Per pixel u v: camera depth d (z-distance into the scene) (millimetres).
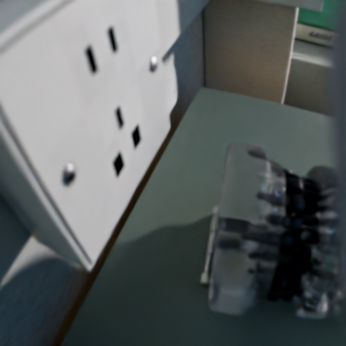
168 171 245
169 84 286
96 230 108
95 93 88
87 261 108
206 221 211
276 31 298
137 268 194
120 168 117
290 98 550
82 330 171
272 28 298
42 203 79
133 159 124
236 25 316
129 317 174
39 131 70
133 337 166
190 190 230
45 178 76
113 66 94
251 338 157
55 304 186
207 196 224
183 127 277
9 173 75
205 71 383
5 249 107
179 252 198
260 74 346
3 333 142
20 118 63
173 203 224
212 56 360
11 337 148
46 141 73
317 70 481
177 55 288
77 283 208
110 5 83
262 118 273
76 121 83
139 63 109
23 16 57
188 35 303
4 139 61
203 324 166
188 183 234
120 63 97
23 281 152
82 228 99
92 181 98
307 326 155
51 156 76
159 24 186
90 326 172
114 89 98
